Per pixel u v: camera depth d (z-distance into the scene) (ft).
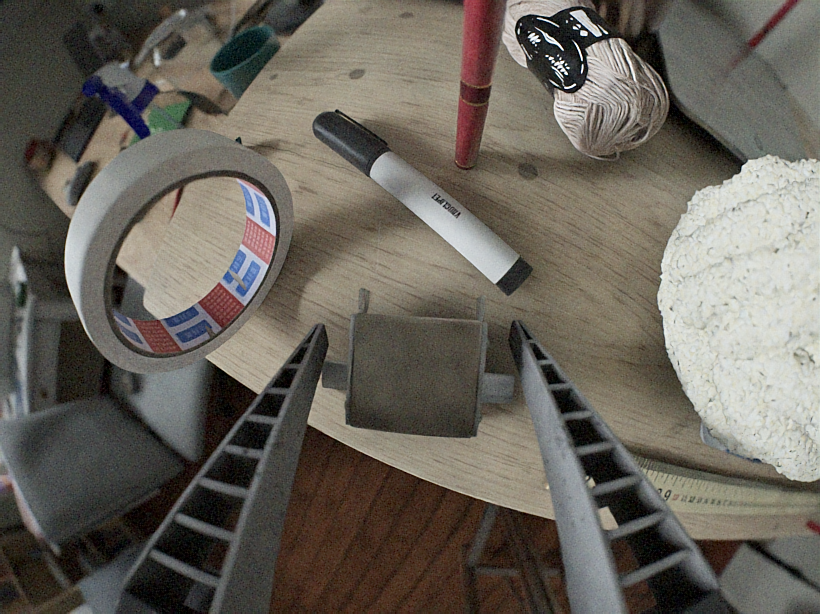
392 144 0.467
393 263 0.449
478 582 2.862
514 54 0.407
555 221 0.428
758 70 0.306
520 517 1.944
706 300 0.192
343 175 0.471
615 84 0.263
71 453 1.068
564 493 0.205
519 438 0.407
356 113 0.481
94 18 0.989
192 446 1.875
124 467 1.334
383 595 2.963
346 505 3.154
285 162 0.487
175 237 0.505
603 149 0.357
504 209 0.438
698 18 0.344
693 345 0.231
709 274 0.190
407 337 0.341
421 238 0.448
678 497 0.338
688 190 0.402
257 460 0.220
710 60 0.334
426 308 0.438
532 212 0.433
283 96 0.507
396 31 0.497
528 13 0.307
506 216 0.437
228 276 0.438
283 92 0.508
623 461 0.194
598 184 0.425
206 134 0.237
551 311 0.418
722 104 0.326
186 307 0.485
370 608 2.950
